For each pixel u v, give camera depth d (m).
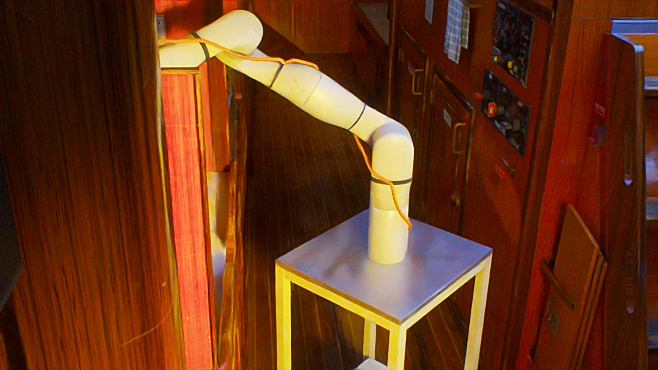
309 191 3.852
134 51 0.223
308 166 4.160
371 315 1.540
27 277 0.251
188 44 1.394
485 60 2.339
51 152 0.232
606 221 1.838
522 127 2.018
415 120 3.340
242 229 2.235
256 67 1.538
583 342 1.952
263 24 6.321
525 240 2.054
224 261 1.461
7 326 0.270
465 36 2.457
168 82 0.874
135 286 0.257
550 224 2.050
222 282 1.389
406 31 3.518
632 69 1.688
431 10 3.024
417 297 1.561
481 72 2.385
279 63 1.553
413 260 1.704
